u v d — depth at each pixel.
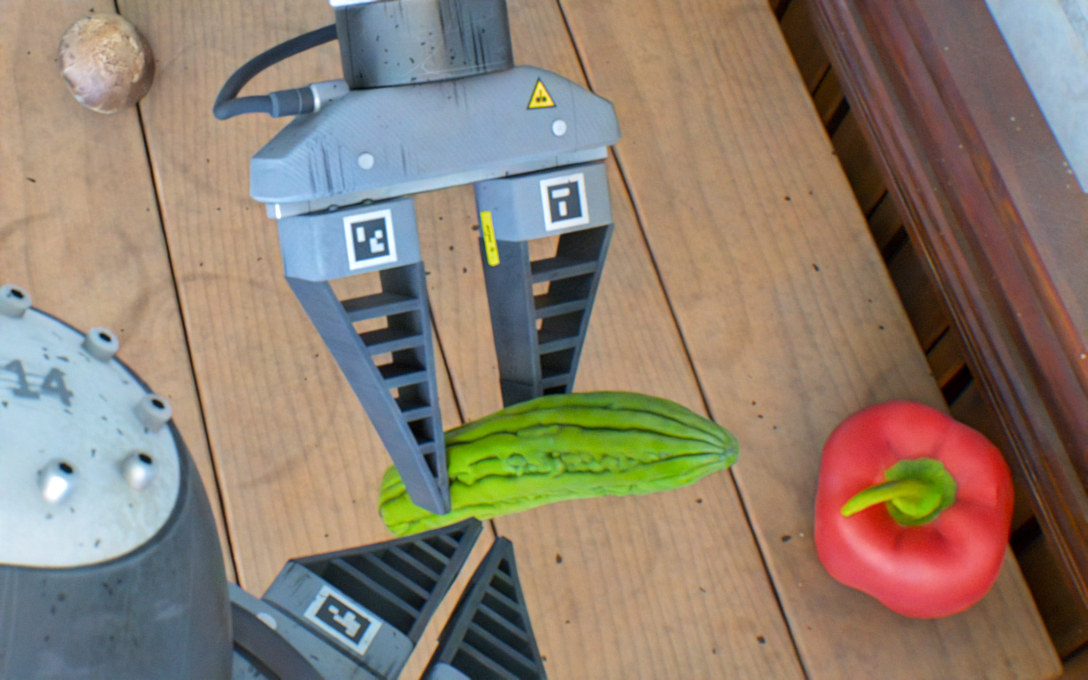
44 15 0.904
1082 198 0.781
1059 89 0.791
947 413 0.833
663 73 0.923
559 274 0.673
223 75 0.895
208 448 0.789
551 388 0.685
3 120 0.868
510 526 0.782
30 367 0.287
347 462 0.790
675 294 0.853
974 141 0.801
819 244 0.876
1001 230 0.798
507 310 0.680
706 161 0.896
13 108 0.872
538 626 0.760
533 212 0.667
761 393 0.829
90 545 0.268
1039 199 0.781
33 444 0.273
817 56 0.967
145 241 0.840
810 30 0.971
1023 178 0.786
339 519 0.776
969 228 0.837
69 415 0.282
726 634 0.766
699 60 0.930
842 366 0.841
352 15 0.649
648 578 0.776
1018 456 0.825
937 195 0.859
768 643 0.765
